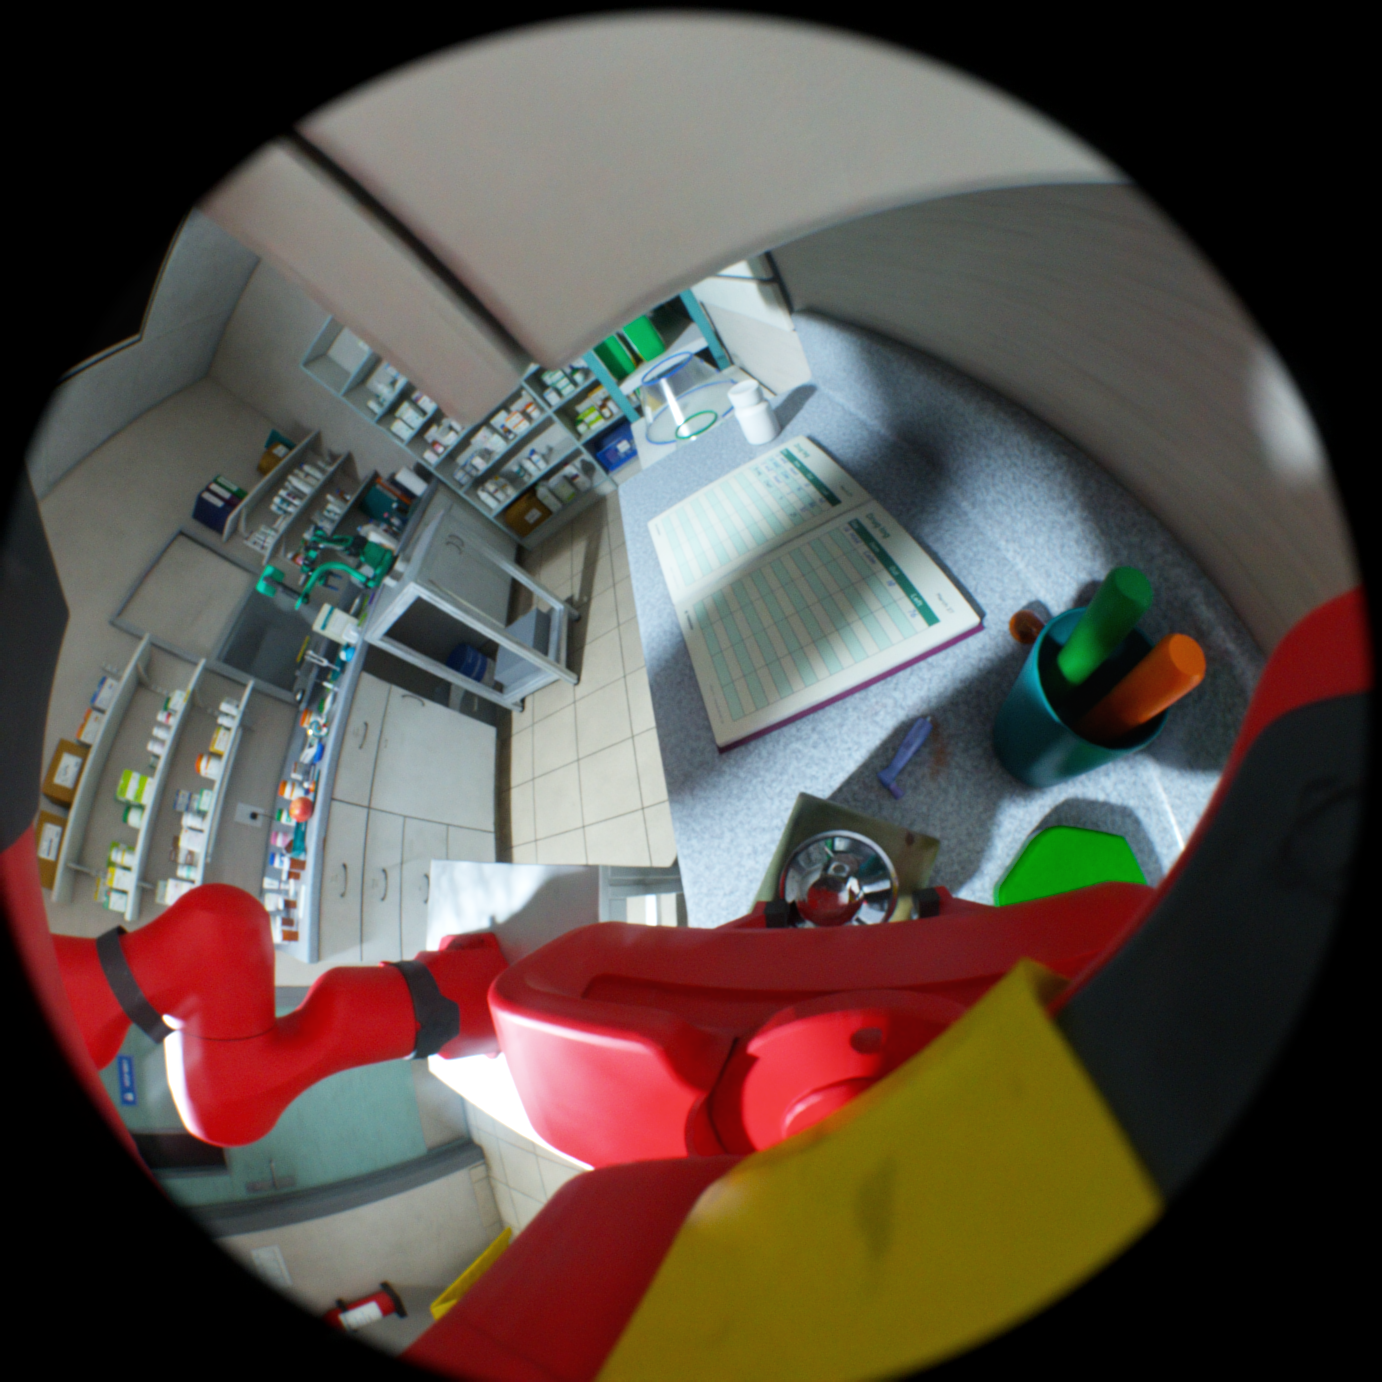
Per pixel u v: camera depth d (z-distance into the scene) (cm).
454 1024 31.1
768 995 7.9
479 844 151.1
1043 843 14.5
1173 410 5.5
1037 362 11.2
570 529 247.5
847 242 16.8
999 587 21.6
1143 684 7.8
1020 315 9.9
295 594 85.7
